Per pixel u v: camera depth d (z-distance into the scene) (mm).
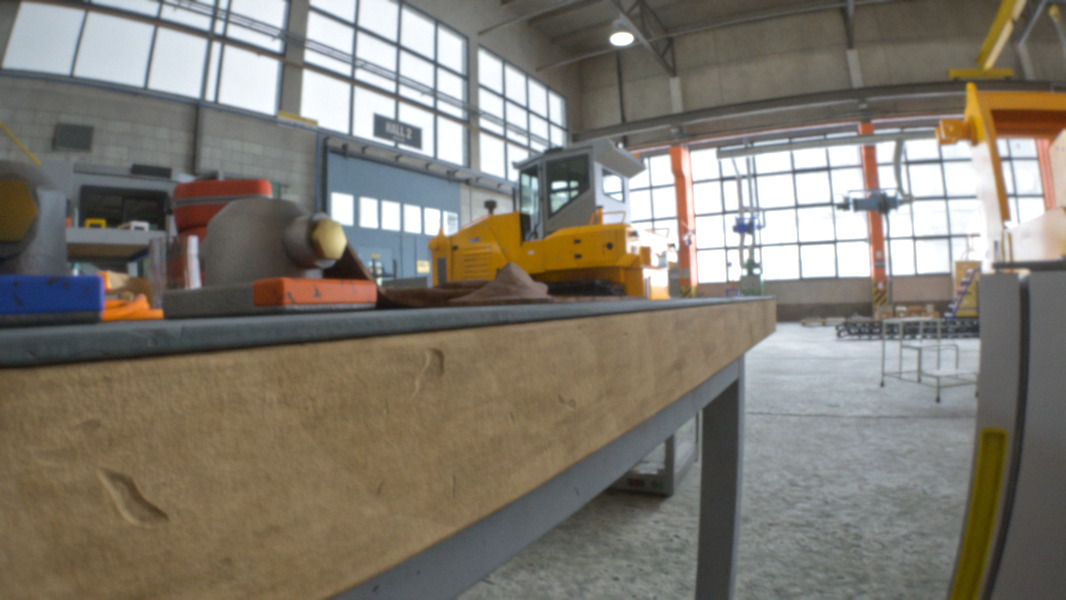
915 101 12290
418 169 11052
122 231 1254
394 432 74
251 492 54
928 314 10515
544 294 396
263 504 55
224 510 51
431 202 11443
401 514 75
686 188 15760
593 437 132
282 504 57
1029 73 9733
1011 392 331
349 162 9442
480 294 371
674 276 16877
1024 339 331
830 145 12771
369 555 69
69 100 5034
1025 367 330
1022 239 2540
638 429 243
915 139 11439
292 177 8512
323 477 63
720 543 497
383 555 71
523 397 104
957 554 359
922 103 12175
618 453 221
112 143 5720
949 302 12186
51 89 4752
